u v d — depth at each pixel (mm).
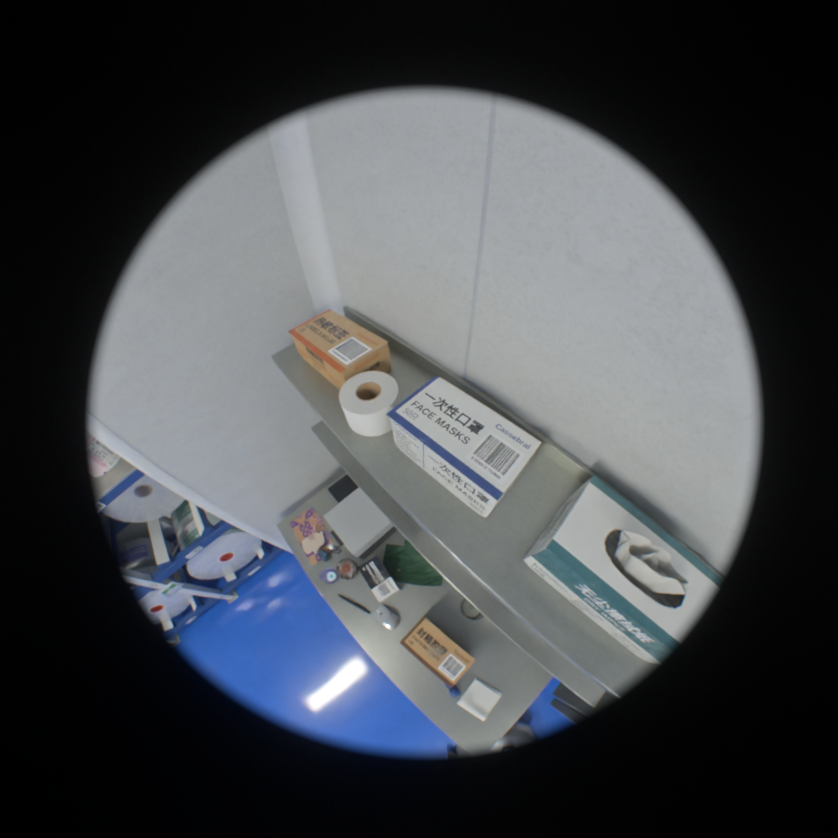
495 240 287
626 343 245
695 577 219
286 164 408
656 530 261
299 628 1429
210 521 1244
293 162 411
